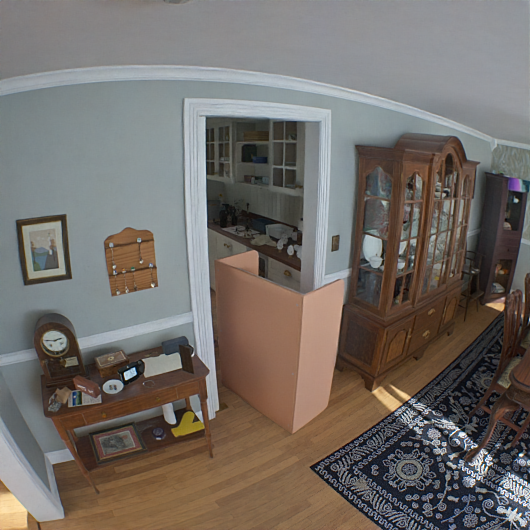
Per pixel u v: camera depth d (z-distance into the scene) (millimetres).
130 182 1592
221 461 1933
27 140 1226
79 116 1341
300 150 2915
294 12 807
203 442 2090
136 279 1742
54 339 1428
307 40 1090
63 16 618
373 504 1533
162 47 1124
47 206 1380
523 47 634
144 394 1502
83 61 1113
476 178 3823
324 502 1599
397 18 744
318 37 1042
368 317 2520
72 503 1398
